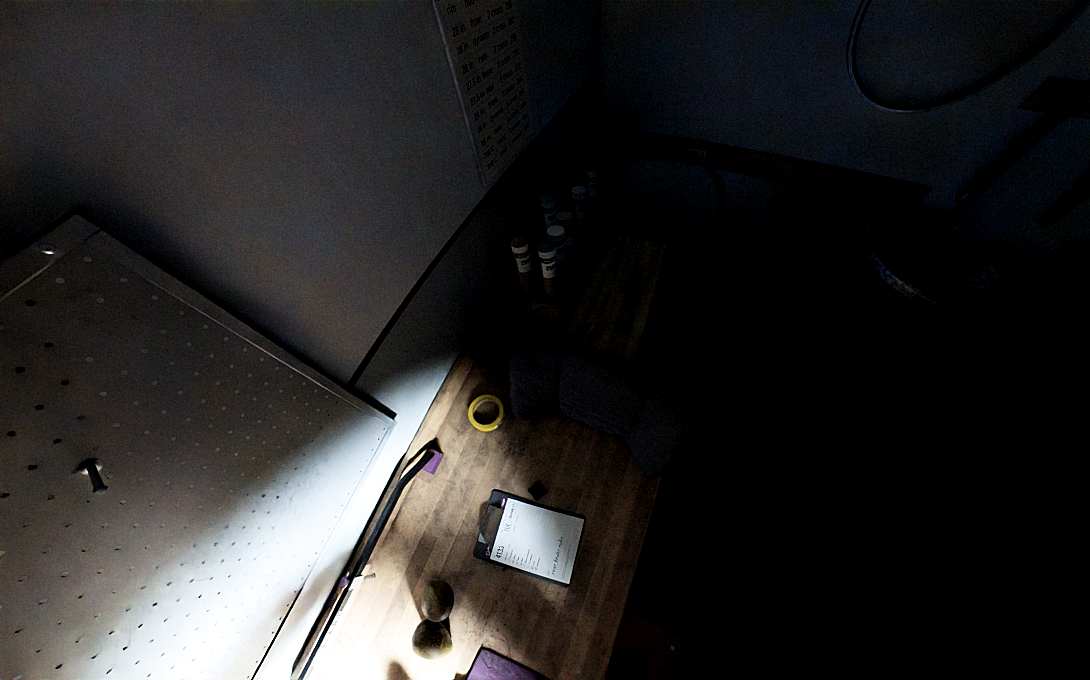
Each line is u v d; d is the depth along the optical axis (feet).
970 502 4.258
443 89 1.721
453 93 1.807
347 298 1.596
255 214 1.060
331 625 1.806
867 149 3.597
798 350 4.967
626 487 2.423
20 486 0.641
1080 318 3.865
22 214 0.579
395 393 2.201
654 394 1.709
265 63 0.923
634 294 3.817
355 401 1.768
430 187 1.921
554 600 2.073
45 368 0.646
